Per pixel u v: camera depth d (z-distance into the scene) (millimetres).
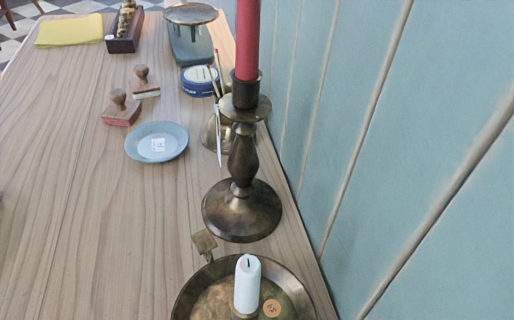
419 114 193
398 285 234
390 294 245
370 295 277
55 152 507
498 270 152
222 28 875
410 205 211
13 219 416
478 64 150
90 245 394
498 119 146
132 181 471
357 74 258
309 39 347
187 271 376
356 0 247
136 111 566
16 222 413
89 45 772
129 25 783
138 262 381
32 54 729
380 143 237
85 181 467
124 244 397
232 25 2021
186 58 691
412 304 220
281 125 490
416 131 197
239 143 354
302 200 431
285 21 418
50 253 384
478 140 156
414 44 191
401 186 218
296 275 378
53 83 647
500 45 139
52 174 474
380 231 250
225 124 507
